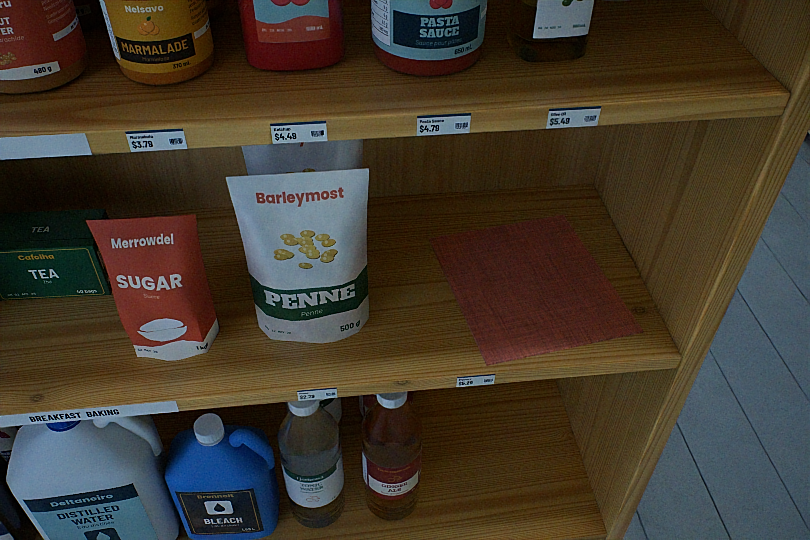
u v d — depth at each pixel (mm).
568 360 765
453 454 1131
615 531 1025
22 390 731
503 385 1229
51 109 533
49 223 805
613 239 907
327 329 770
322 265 705
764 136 597
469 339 785
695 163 713
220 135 526
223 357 764
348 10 660
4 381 739
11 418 715
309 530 1038
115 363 757
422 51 550
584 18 563
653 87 563
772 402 1331
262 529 1008
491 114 540
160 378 744
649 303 827
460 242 896
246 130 525
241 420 1174
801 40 542
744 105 560
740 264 676
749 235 651
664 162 779
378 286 843
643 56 600
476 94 553
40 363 757
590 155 959
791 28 553
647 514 1168
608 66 587
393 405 891
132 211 938
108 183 905
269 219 679
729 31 637
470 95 552
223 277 853
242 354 768
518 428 1167
